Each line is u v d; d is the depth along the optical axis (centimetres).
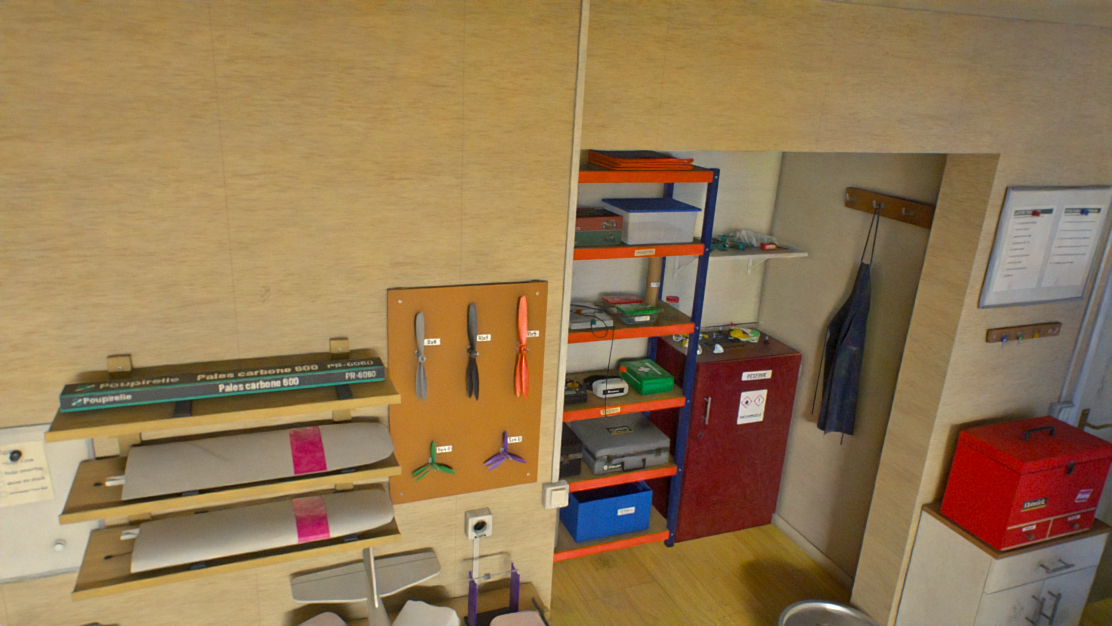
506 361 202.9
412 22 170.3
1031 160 256.9
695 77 200.7
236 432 185.0
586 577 362.3
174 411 155.1
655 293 366.0
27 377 164.3
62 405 151.6
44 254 158.2
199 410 158.5
